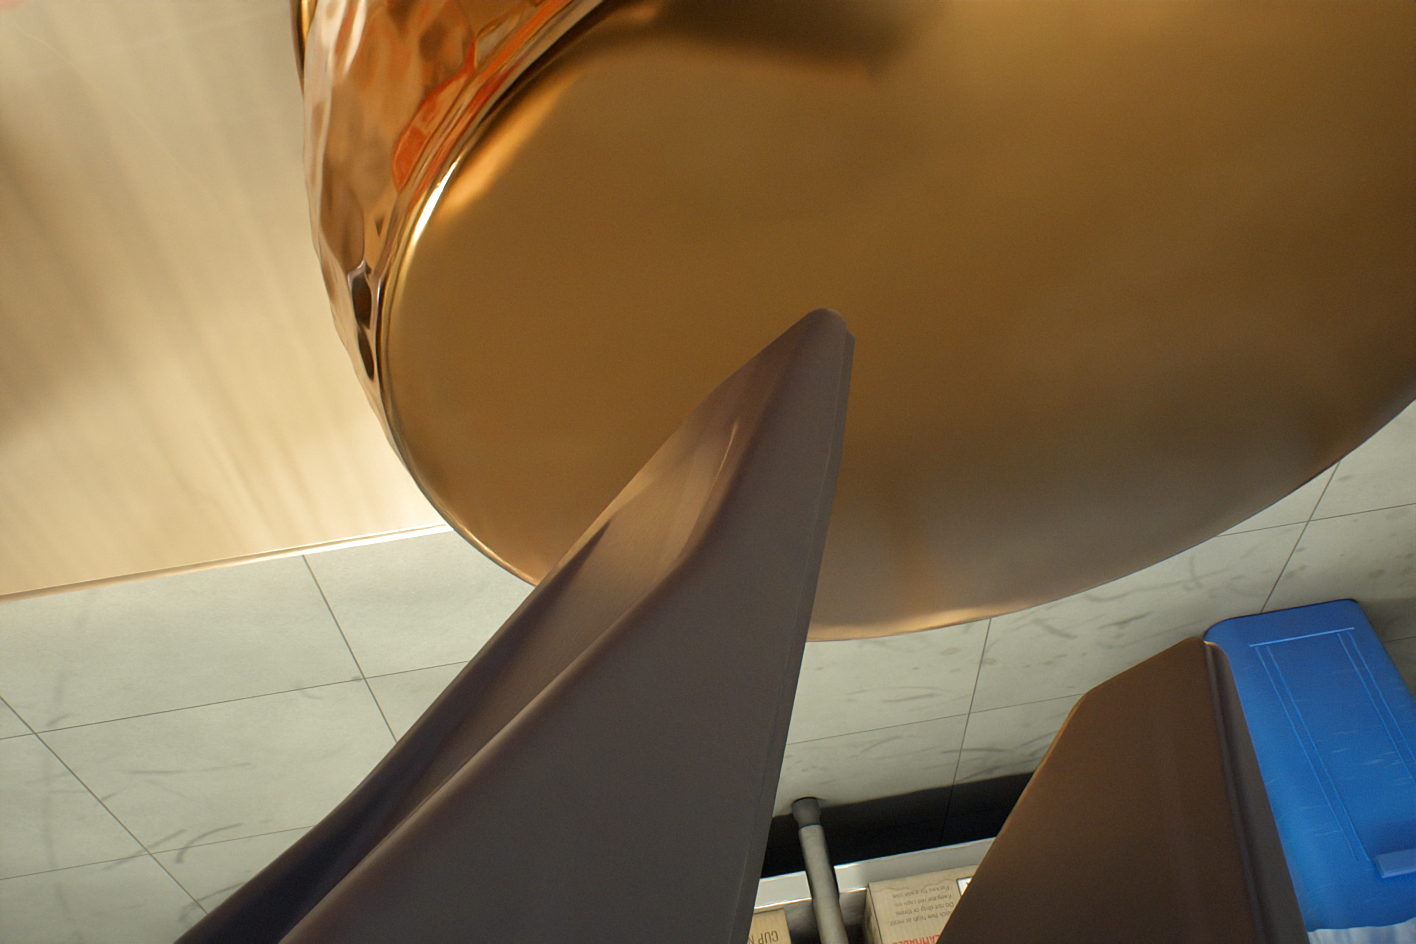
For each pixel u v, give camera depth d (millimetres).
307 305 192
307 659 1742
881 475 154
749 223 121
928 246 127
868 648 1949
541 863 54
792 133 114
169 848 2096
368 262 123
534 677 87
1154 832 101
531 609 94
